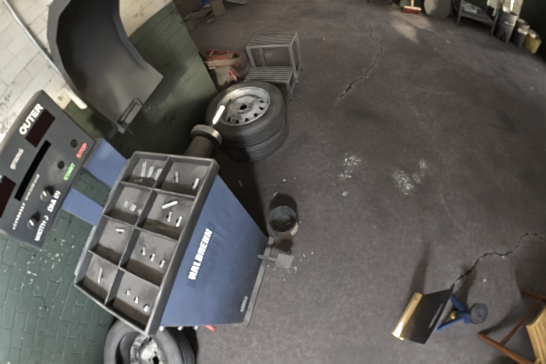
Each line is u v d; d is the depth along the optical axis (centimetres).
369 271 134.5
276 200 169.4
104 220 79.4
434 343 105.5
